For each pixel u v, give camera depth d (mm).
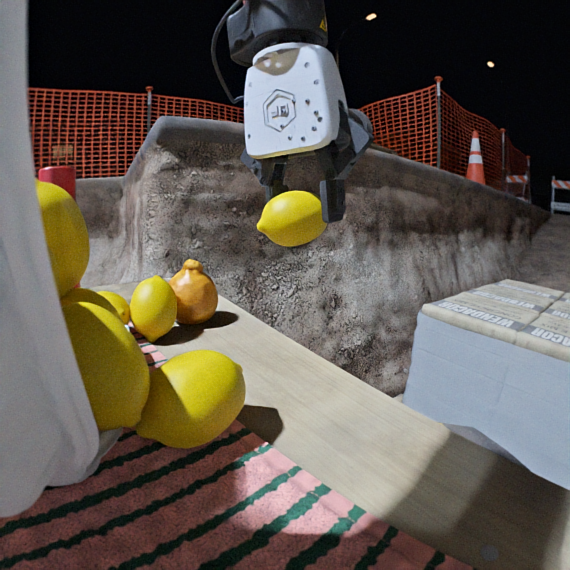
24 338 58
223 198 1185
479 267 2474
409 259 1875
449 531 102
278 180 313
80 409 75
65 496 109
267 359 287
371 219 1675
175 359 162
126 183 2280
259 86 258
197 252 1149
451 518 109
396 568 86
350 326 1455
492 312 1021
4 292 51
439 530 104
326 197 268
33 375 62
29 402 60
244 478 141
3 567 60
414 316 1778
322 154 259
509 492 115
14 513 52
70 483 112
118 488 123
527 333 804
